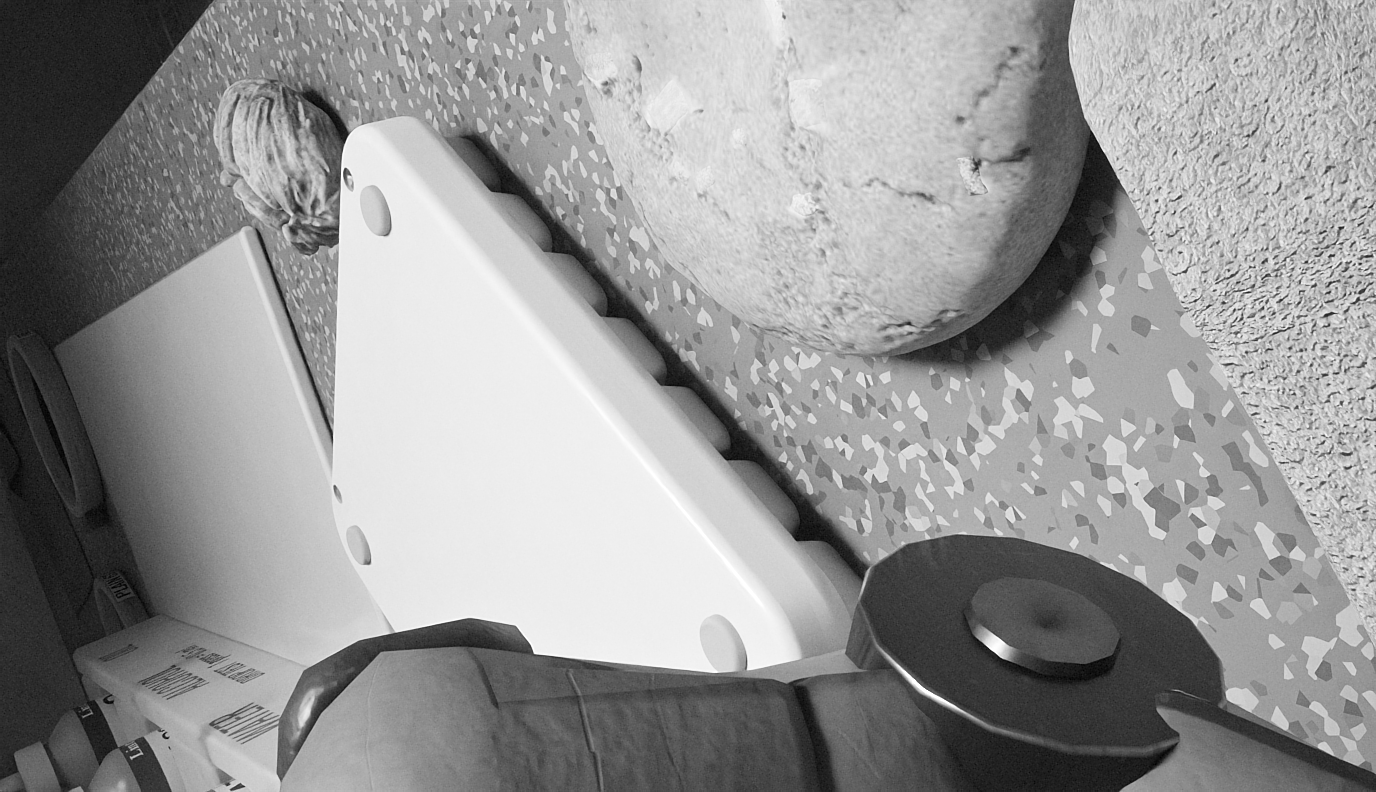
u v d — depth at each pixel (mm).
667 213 208
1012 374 194
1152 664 57
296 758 52
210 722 520
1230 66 120
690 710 51
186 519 644
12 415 1066
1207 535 175
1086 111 135
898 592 59
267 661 590
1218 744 52
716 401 257
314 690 54
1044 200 167
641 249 261
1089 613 58
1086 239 175
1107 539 189
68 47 1365
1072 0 158
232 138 356
